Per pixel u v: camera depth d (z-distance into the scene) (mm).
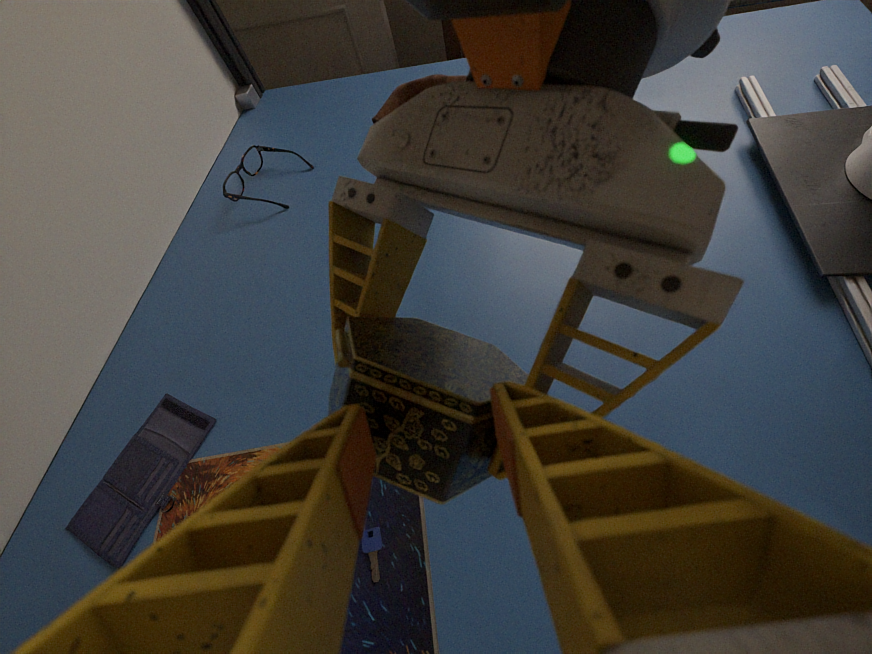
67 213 551
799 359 408
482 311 513
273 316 581
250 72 893
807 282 447
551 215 120
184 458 489
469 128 121
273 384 522
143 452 506
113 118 615
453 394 107
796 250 469
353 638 363
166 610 55
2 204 480
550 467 67
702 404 405
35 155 514
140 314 640
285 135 823
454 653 345
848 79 587
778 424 383
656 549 52
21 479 498
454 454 112
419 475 116
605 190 98
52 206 533
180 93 741
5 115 483
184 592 54
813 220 455
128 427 534
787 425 381
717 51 680
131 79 645
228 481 463
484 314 511
